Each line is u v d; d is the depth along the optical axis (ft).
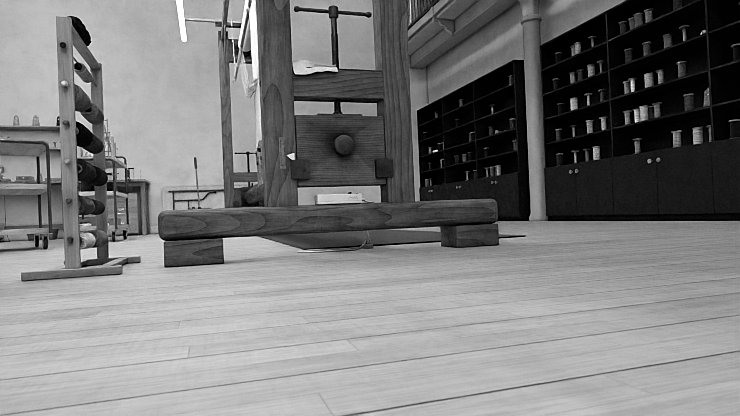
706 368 1.671
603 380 1.600
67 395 1.676
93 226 17.115
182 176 27.902
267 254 7.924
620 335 2.137
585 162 17.500
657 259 4.914
